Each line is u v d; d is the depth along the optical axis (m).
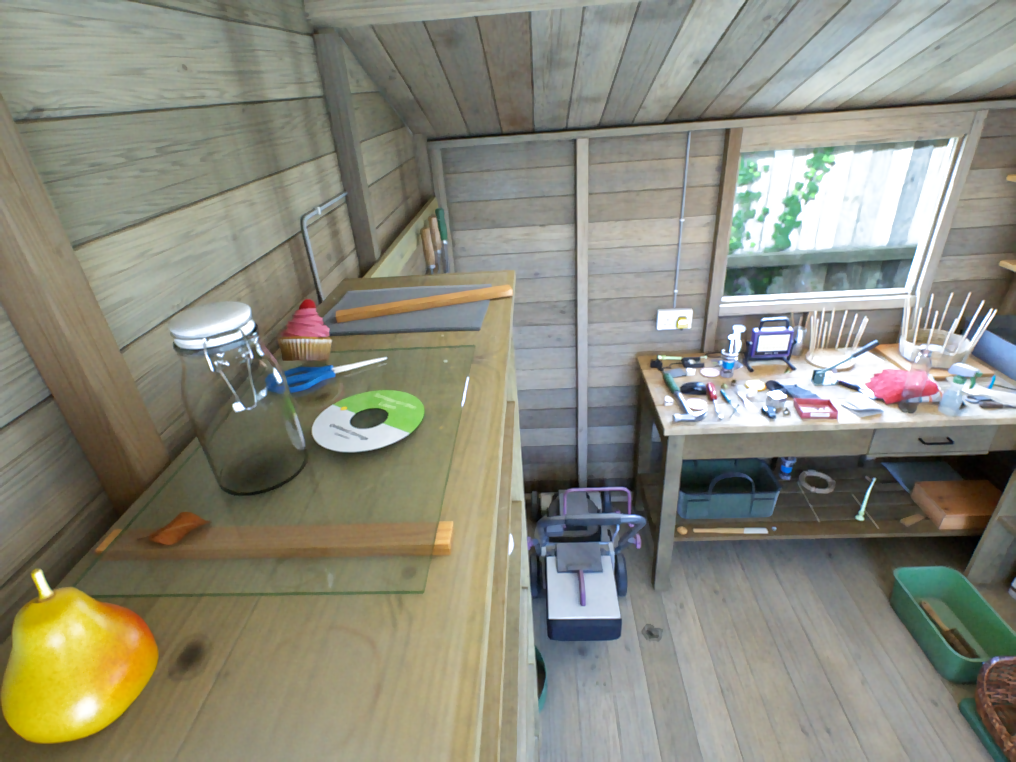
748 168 2.776
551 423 2.664
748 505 2.290
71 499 0.500
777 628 2.138
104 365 0.489
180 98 0.678
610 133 1.980
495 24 1.239
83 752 0.309
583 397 2.531
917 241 2.928
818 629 2.122
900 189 2.799
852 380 2.106
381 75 1.474
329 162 1.163
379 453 0.544
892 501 2.357
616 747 1.801
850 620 2.147
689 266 2.253
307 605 0.387
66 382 0.476
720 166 2.061
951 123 1.919
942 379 2.065
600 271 2.279
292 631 0.369
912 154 2.728
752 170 2.796
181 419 0.656
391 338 0.793
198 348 0.416
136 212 0.596
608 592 1.998
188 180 0.688
